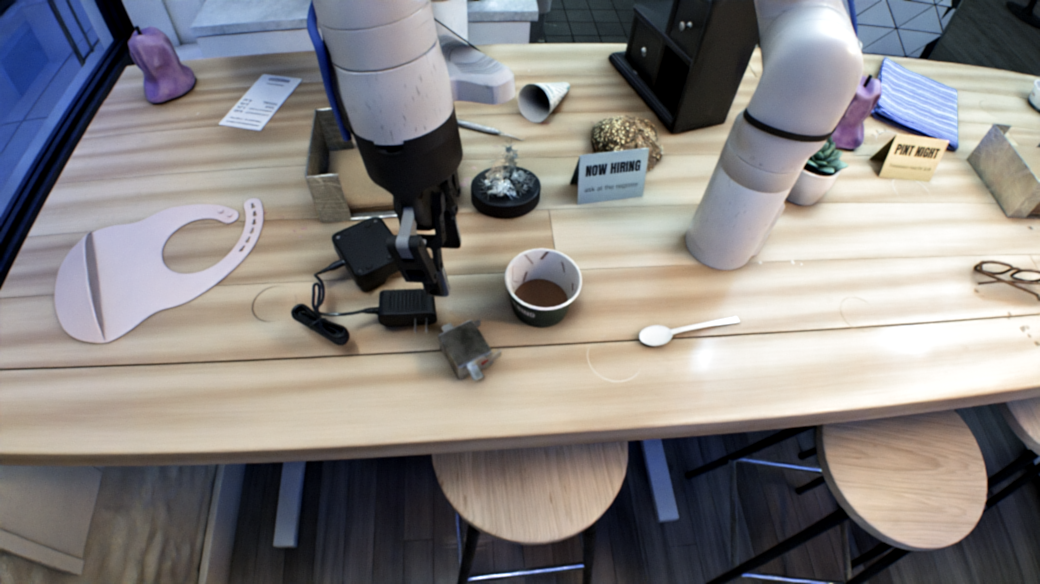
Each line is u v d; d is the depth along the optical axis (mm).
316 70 951
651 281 705
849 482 871
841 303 696
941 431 926
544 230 749
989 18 3688
